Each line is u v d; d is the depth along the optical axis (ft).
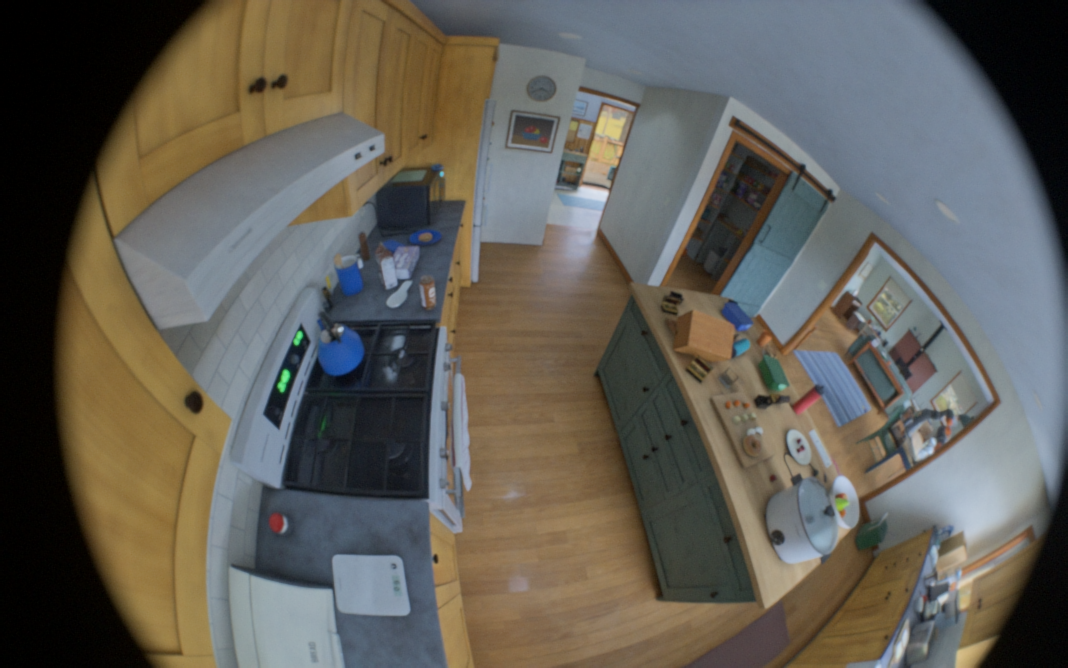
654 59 4.172
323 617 1.201
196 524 0.417
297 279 2.650
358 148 1.461
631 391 5.891
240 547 1.136
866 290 17.789
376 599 1.587
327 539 1.789
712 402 3.954
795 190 6.934
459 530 4.315
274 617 0.820
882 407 10.688
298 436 2.278
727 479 3.200
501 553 4.568
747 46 1.756
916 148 0.955
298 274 2.656
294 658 0.694
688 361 4.460
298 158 0.928
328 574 1.583
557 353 8.037
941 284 3.560
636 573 4.746
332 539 1.811
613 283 11.067
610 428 6.871
